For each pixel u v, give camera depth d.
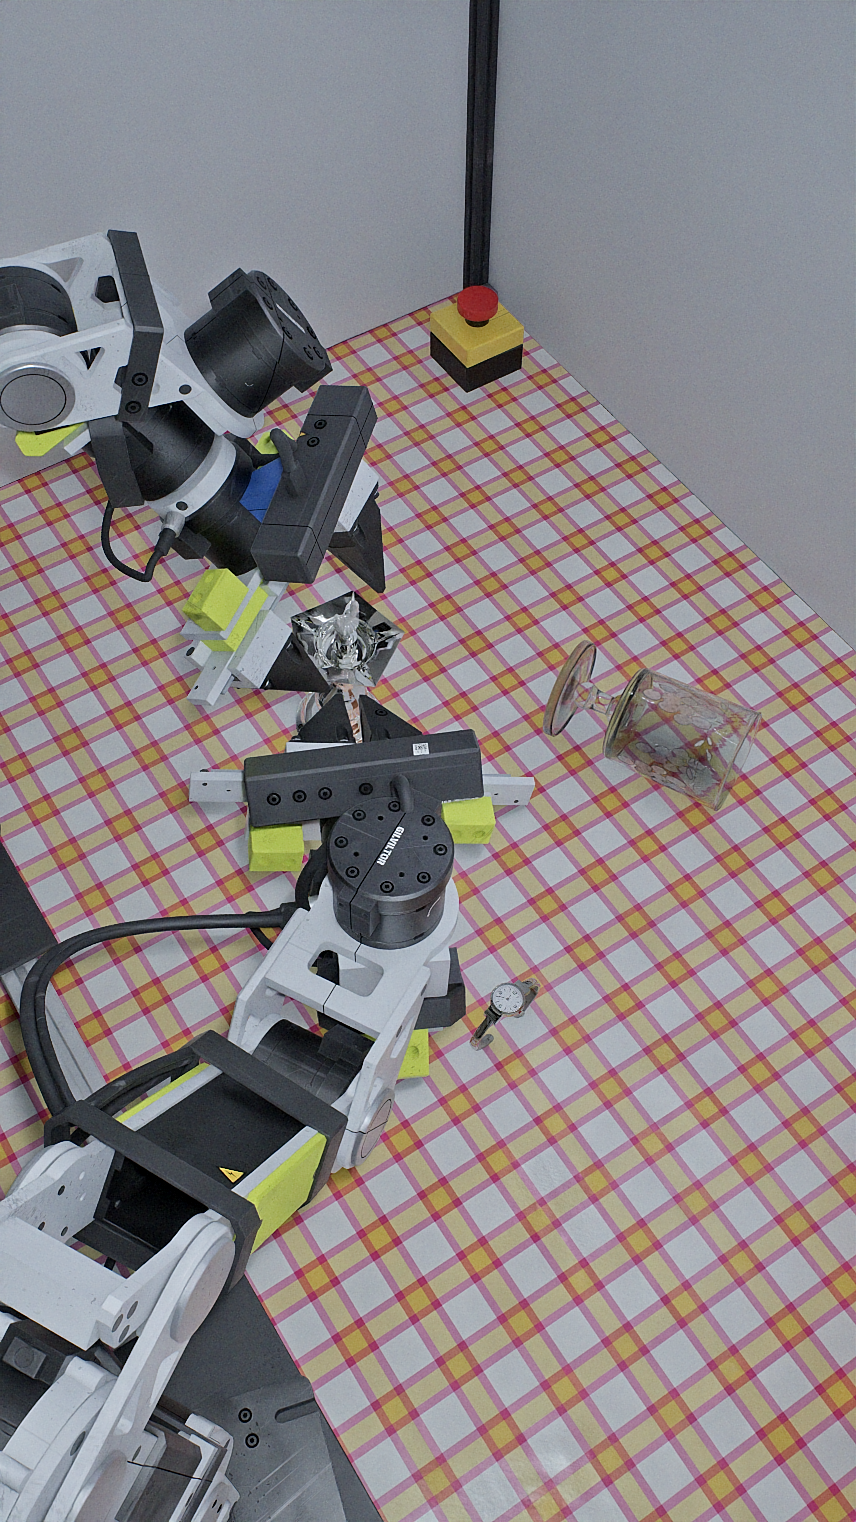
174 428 0.784
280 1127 0.657
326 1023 0.761
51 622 1.290
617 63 1.178
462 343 1.413
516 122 1.342
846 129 1.000
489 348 1.421
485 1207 1.002
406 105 1.325
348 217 1.381
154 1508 0.637
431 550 1.337
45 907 1.132
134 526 1.354
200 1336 0.921
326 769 0.754
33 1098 1.046
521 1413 0.929
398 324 1.510
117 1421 0.524
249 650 0.839
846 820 1.175
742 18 1.036
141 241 1.272
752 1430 0.923
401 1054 0.729
